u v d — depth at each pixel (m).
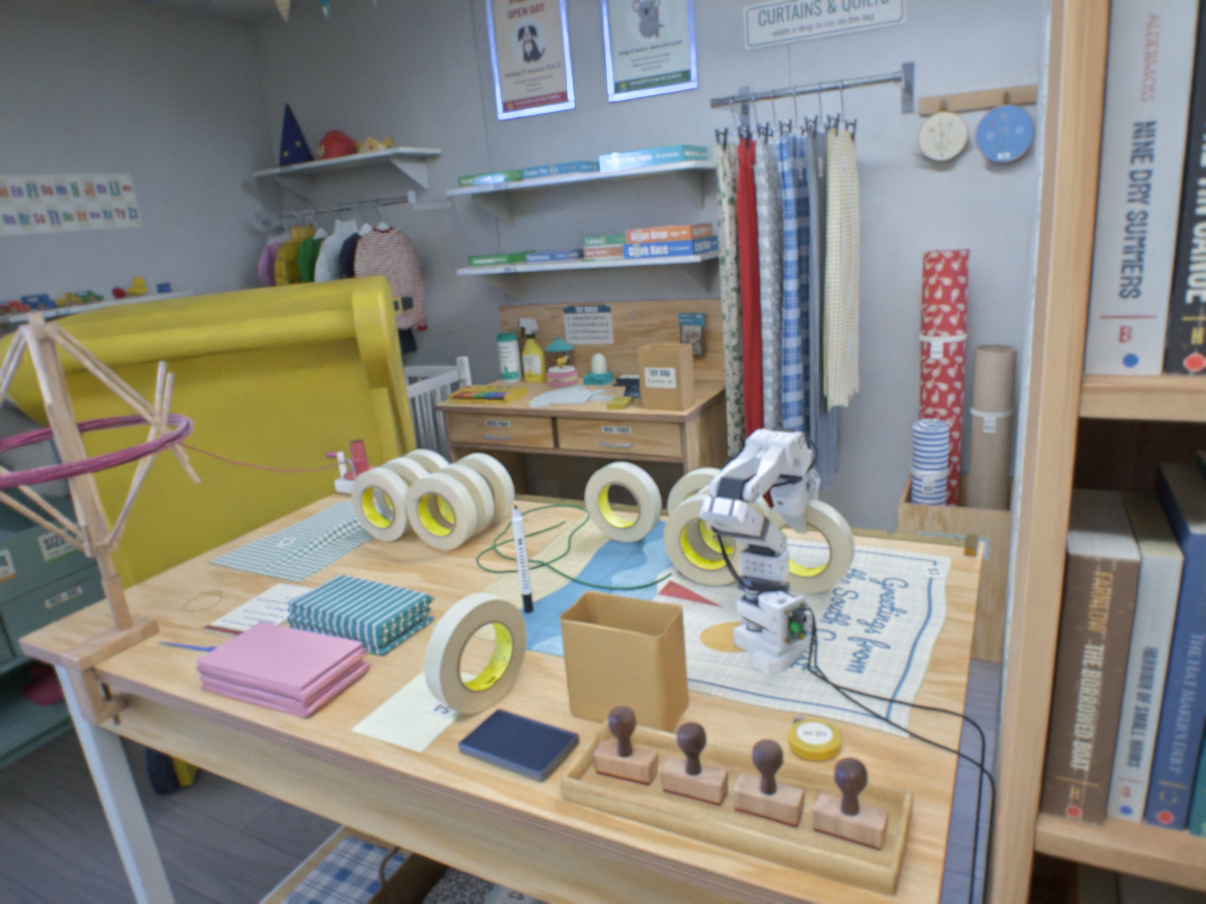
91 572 2.476
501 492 1.377
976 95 2.264
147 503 1.888
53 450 2.821
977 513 2.292
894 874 0.589
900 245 2.494
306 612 1.073
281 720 0.893
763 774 0.667
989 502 2.448
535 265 2.800
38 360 0.951
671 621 0.796
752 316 2.399
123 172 2.982
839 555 1.033
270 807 2.056
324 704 0.918
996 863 0.557
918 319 2.536
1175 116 0.361
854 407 2.717
